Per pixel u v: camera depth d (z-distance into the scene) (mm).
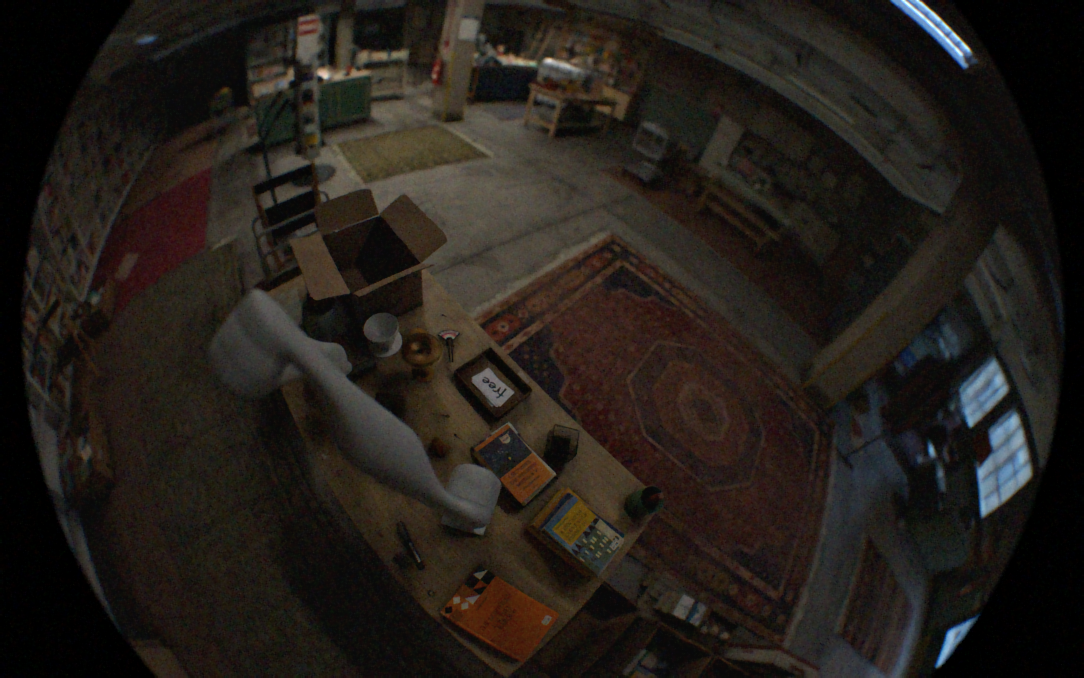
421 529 675
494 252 2540
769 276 3782
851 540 1492
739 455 1878
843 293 3762
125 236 1375
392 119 4120
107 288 876
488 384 983
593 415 1843
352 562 1020
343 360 556
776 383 2439
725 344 2565
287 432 1283
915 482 1723
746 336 2738
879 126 2734
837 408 2487
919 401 1385
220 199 2174
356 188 2711
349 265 1129
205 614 426
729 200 3944
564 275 2564
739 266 3631
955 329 2878
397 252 1094
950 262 979
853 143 3646
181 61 2471
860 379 1987
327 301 849
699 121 5903
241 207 2177
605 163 4565
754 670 704
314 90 1995
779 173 5233
